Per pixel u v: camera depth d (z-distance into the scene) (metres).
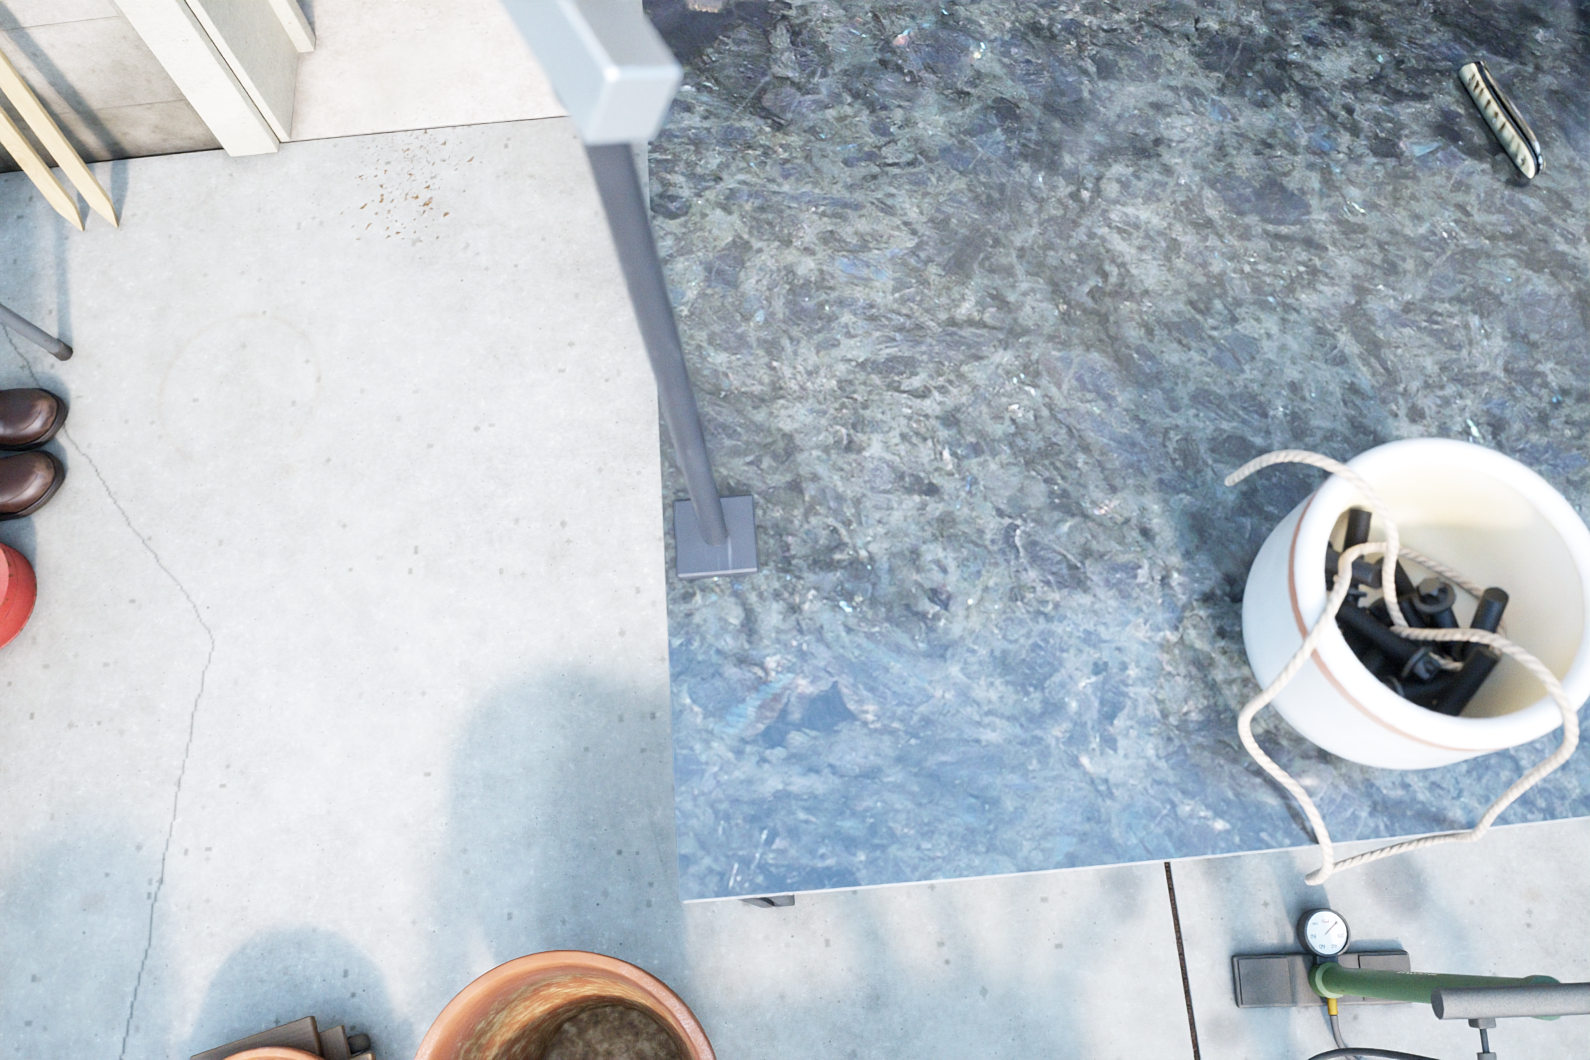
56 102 1.955
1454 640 0.785
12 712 1.766
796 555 0.873
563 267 1.993
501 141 2.081
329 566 1.831
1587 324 0.919
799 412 0.910
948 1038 1.590
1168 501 0.879
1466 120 0.985
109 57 1.870
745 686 0.842
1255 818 0.803
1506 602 0.736
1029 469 0.890
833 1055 1.586
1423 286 0.933
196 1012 1.620
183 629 1.803
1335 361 0.913
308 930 1.654
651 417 1.899
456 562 1.828
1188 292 0.936
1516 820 0.797
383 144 2.086
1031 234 0.956
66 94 1.939
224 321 1.977
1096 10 1.029
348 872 1.679
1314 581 0.686
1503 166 0.969
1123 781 0.814
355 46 2.160
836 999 1.610
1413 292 0.932
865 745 0.826
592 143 0.422
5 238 2.046
